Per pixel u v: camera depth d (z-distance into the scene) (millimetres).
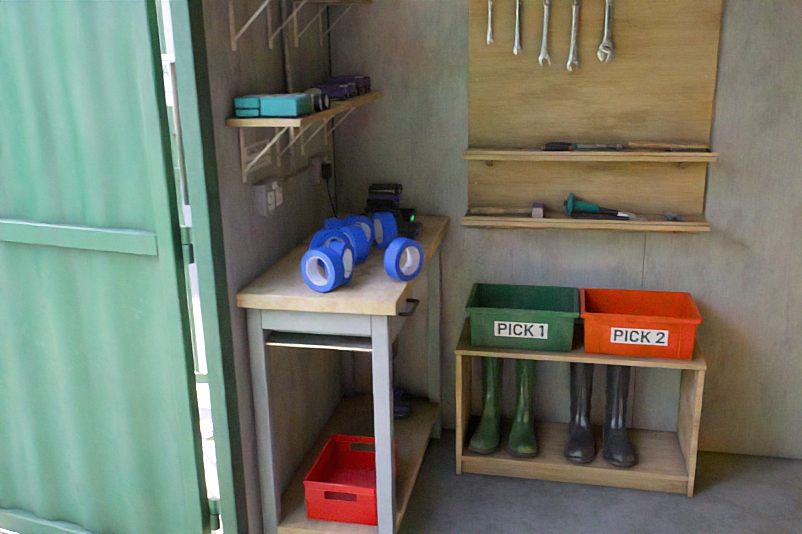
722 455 2944
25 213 2179
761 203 2677
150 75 1857
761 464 2880
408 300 2292
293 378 2580
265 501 2296
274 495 2285
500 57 2699
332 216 2946
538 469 2800
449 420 3167
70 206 2109
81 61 1944
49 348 2294
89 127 1992
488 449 2816
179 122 2155
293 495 2468
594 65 2643
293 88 2469
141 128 1932
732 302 2794
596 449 2853
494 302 2931
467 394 2957
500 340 2697
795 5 2486
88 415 2301
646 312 2820
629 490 2733
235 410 2118
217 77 1930
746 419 2907
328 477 2544
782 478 2789
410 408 2992
